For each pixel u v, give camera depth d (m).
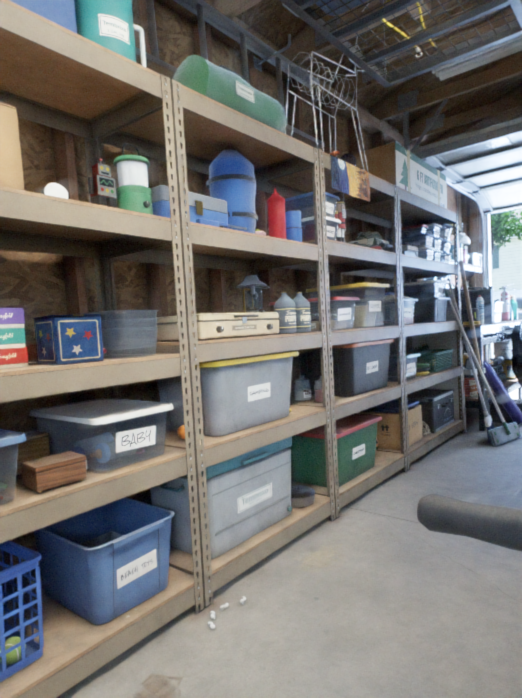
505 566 1.932
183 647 1.543
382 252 2.921
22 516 1.249
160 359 1.599
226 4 2.573
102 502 1.426
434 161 4.043
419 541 2.176
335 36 1.900
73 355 1.401
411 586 1.818
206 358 1.761
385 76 2.278
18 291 1.807
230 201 2.140
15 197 1.241
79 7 1.536
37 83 1.613
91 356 1.440
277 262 2.554
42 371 1.291
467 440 3.883
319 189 2.367
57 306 1.922
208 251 2.294
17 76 1.567
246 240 1.941
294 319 2.257
